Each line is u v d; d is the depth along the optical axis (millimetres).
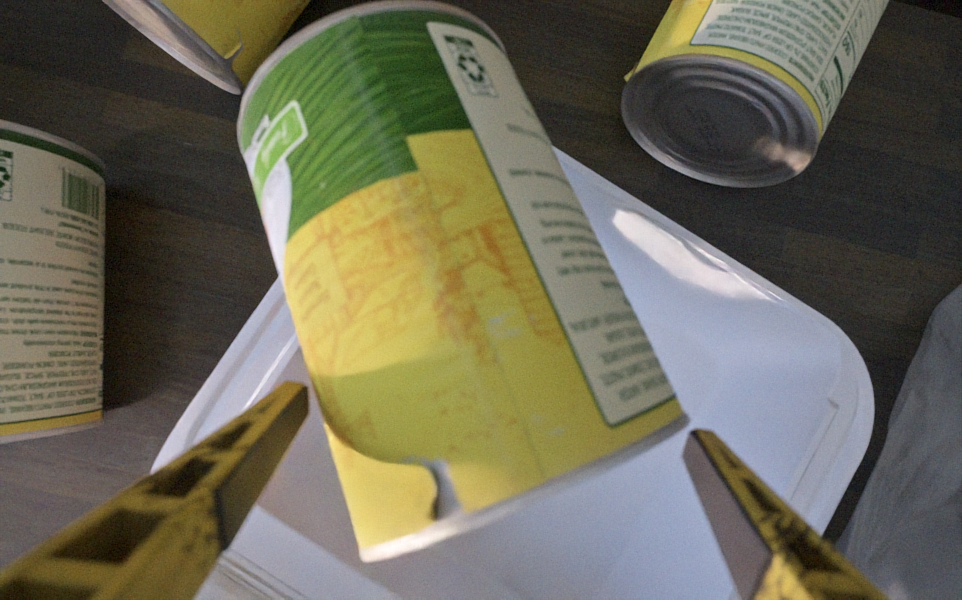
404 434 82
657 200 227
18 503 203
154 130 220
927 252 230
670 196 227
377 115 95
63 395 167
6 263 155
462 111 98
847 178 232
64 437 206
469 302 84
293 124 100
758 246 227
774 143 182
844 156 233
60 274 169
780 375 197
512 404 79
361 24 101
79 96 220
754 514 79
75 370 172
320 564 167
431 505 77
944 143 236
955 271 230
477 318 83
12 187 159
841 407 179
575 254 95
